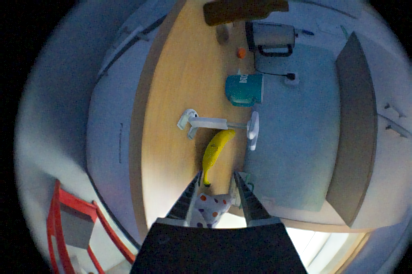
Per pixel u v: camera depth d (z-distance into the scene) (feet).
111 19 0.889
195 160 0.762
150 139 0.429
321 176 1.774
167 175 0.549
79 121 1.365
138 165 0.411
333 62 1.424
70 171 1.242
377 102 0.577
